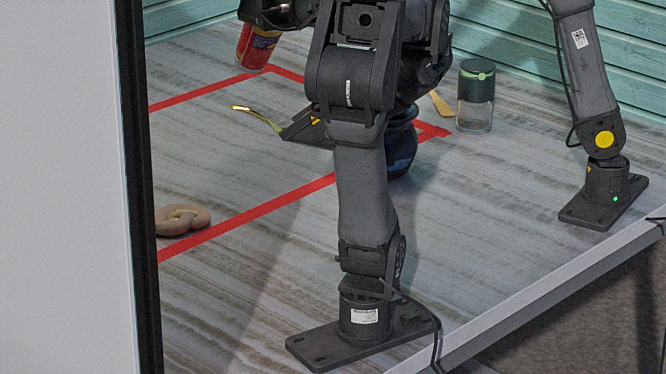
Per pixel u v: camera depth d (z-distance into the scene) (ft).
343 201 4.985
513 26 7.765
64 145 4.013
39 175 4.179
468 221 6.258
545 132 7.172
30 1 3.891
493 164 6.812
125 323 4.093
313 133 5.593
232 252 5.982
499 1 7.780
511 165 6.803
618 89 7.380
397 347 5.303
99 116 3.824
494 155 6.909
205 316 5.501
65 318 4.358
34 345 4.581
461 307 5.575
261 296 5.645
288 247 6.026
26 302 4.520
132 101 3.816
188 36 8.468
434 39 5.292
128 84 3.756
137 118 3.835
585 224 6.195
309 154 6.907
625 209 6.348
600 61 6.035
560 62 5.982
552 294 5.977
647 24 7.111
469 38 8.035
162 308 5.555
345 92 4.573
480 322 5.542
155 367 4.213
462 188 6.566
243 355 5.246
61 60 3.873
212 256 5.948
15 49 4.038
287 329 5.417
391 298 5.182
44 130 4.069
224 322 5.461
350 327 5.248
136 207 3.929
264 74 7.896
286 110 7.418
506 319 5.754
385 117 4.803
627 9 7.171
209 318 5.488
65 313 4.347
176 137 7.087
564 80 6.020
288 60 8.101
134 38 3.722
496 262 5.914
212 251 5.989
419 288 5.711
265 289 5.697
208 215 6.187
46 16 3.855
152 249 4.032
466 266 5.881
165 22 8.336
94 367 4.325
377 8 4.691
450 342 5.423
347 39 4.694
